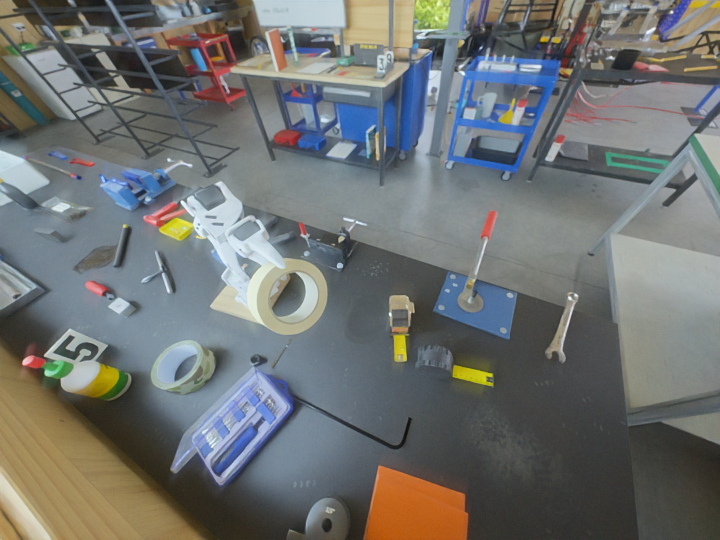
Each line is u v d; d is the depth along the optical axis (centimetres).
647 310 132.1
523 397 48.8
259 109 407.1
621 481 40.5
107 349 59.6
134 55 248.5
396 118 232.7
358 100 199.6
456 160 252.4
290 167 288.0
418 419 47.4
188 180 282.2
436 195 241.2
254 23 628.0
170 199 97.2
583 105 352.0
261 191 260.9
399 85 211.7
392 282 67.3
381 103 193.0
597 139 291.5
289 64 221.5
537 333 56.5
